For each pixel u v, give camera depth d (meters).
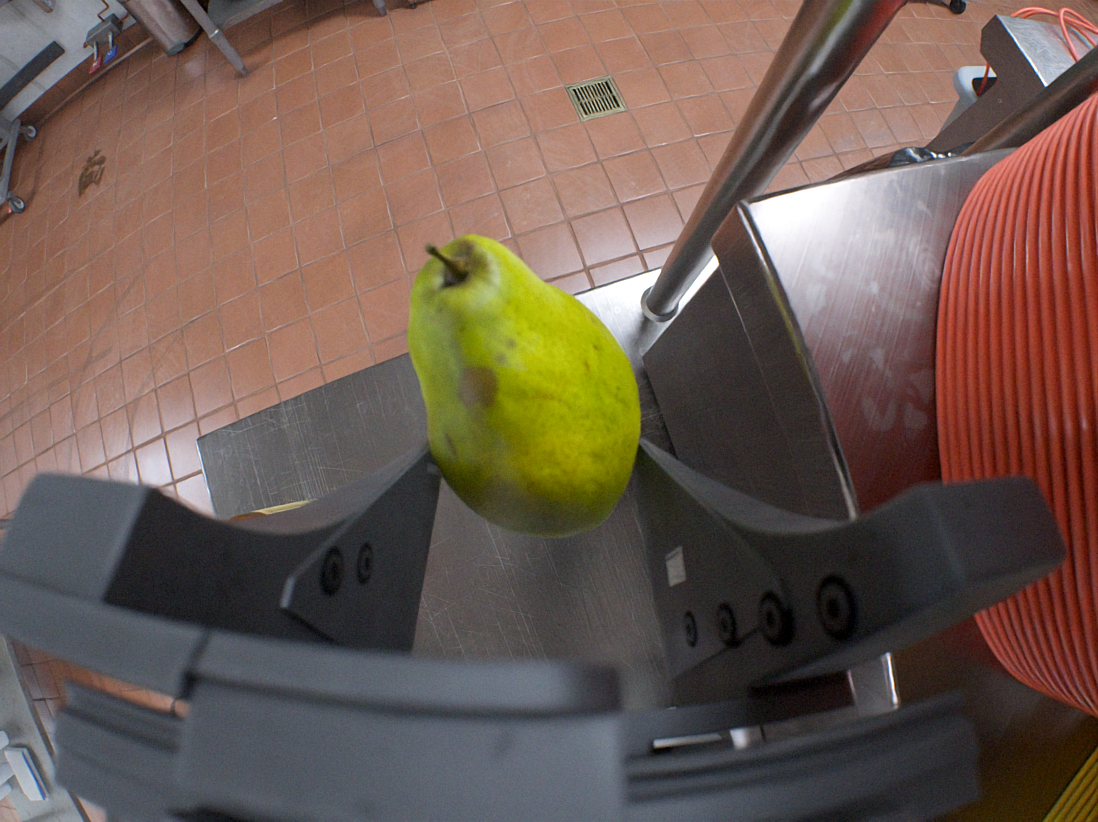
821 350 0.144
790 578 0.060
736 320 0.192
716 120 1.402
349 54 1.430
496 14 1.447
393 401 0.402
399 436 0.399
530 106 1.401
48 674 1.180
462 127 1.392
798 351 0.146
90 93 1.444
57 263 1.353
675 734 0.065
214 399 1.302
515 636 0.383
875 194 0.150
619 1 1.456
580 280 1.342
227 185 1.375
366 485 0.097
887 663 0.135
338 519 0.076
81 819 0.884
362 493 0.092
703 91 1.414
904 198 0.150
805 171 1.389
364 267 1.344
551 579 0.389
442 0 1.456
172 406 1.298
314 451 0.397
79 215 1.373
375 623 0.089
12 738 0.905
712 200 0.220
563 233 1.356
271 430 0.399
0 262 1.358
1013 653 0.119
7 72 1.076
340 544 0.073
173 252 1.353
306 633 0.062
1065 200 0.088
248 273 1.342
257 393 1.306
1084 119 0.086
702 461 0.314
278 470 0.395
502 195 1.367
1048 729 0.128
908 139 1.414
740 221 0.151
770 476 0.209
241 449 0.397
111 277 1.344
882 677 0.139
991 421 0.116
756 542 0.071
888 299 0.146
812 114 0.140
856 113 1.420
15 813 1.062
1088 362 0.081
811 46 0.113
